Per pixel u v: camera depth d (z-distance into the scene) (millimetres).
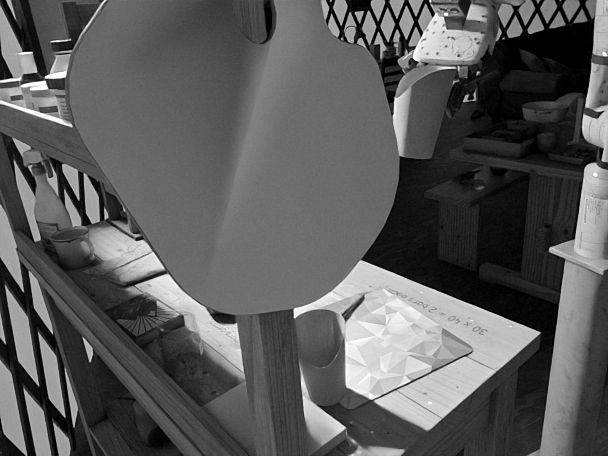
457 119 6317
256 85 354
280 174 389
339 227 448
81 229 1286
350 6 5966
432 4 706
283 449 509
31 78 1083
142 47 297
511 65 5736
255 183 376
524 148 2234
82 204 2503
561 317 1253
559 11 6992
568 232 2339
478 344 847
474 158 2342
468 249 2851
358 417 722
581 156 2168
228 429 698
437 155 4987
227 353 884
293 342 480
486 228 3369
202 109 332
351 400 751
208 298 376
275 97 367
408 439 678
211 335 938
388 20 6397
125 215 1492
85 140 290
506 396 885
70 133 696
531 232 2479
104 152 299
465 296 2642
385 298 998
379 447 670
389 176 474
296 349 485
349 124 422
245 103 352
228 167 357
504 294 2627
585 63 6487
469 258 2865
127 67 294
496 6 750
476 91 7100
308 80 382
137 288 1131
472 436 872
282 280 420
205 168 345
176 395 708
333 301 1009
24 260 1343
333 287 464
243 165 365
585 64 6483
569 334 1238
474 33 725
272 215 395
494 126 2554
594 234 1133
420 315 935
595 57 1032
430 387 765
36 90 919
